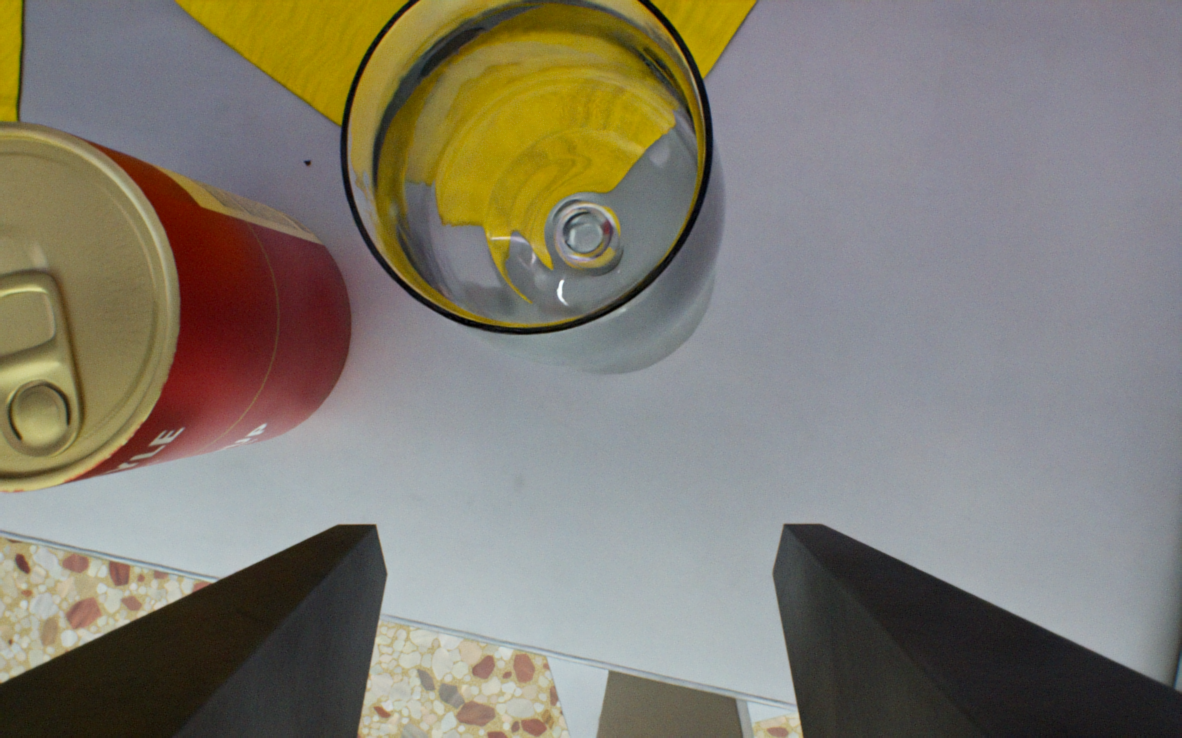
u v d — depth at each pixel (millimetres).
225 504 318
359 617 114
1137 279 286
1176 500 287
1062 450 290
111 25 318
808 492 298
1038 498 291
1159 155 285
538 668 1224
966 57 290
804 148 296
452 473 310
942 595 92
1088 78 286
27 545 1291
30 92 321
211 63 314
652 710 666
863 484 296
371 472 312
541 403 306
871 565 102
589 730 1206
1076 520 290
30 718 65
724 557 301
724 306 299
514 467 307
